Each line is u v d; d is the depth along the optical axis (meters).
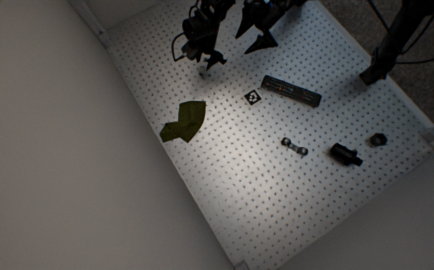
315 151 0.791
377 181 0.761
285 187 0.764
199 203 0.758
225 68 0.880
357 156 0.783
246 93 0.851
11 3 0.282
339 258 0.548
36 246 0.120
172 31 0.927
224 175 0.779
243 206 0.752
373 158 0.780
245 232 0.743
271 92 0.850
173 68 0.885
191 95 0.855
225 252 0.716
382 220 0.588
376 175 0.766
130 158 0.365
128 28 0.936
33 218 0.128
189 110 0.833
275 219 0.740
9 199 0.121
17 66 0.208
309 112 0.827
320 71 0.866
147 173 0.407
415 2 0.497
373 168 0.772
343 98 0.837
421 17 0.545
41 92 0.221
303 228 0.731
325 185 0.762
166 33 0.926
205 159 0.794
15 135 0.154
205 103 0.845
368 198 0.748
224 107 0.840
